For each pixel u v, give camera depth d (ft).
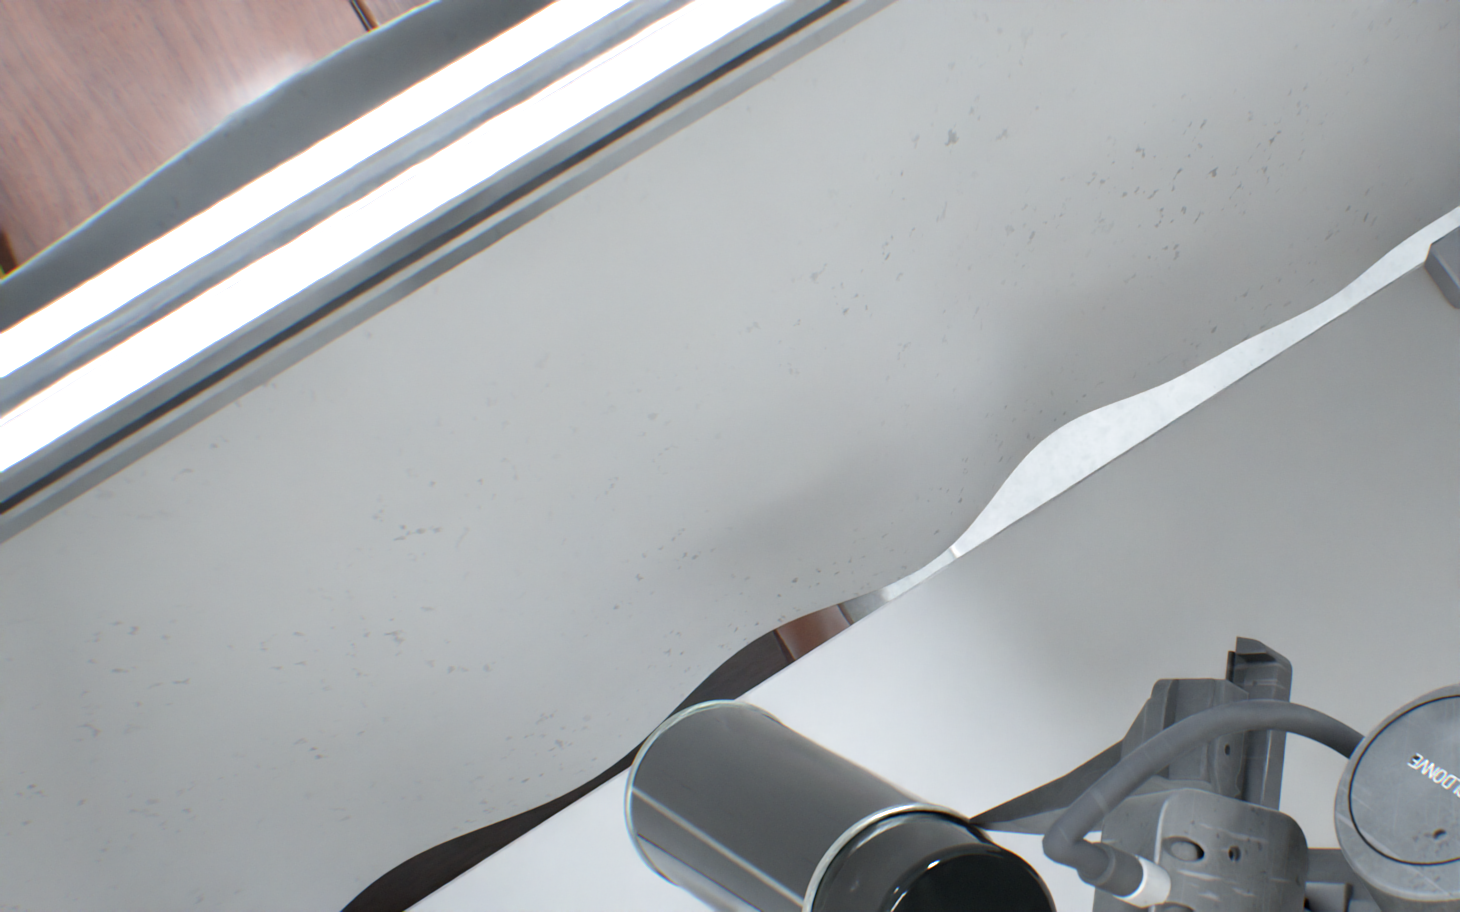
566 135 1.952
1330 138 3.501
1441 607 4.016
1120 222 3.363
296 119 2.011
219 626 2.694
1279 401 4.107
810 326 2.934
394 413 2.536
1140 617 4.016
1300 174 3.565
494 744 3.543
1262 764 2.557
